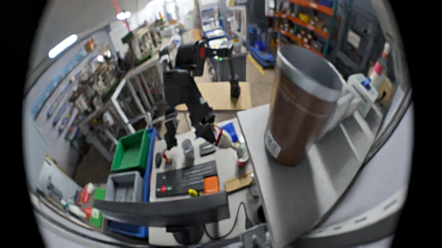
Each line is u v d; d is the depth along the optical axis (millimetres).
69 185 643
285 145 143
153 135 889
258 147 202
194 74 279
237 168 660
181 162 727
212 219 316
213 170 657
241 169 653
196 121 286
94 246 109
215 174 489
